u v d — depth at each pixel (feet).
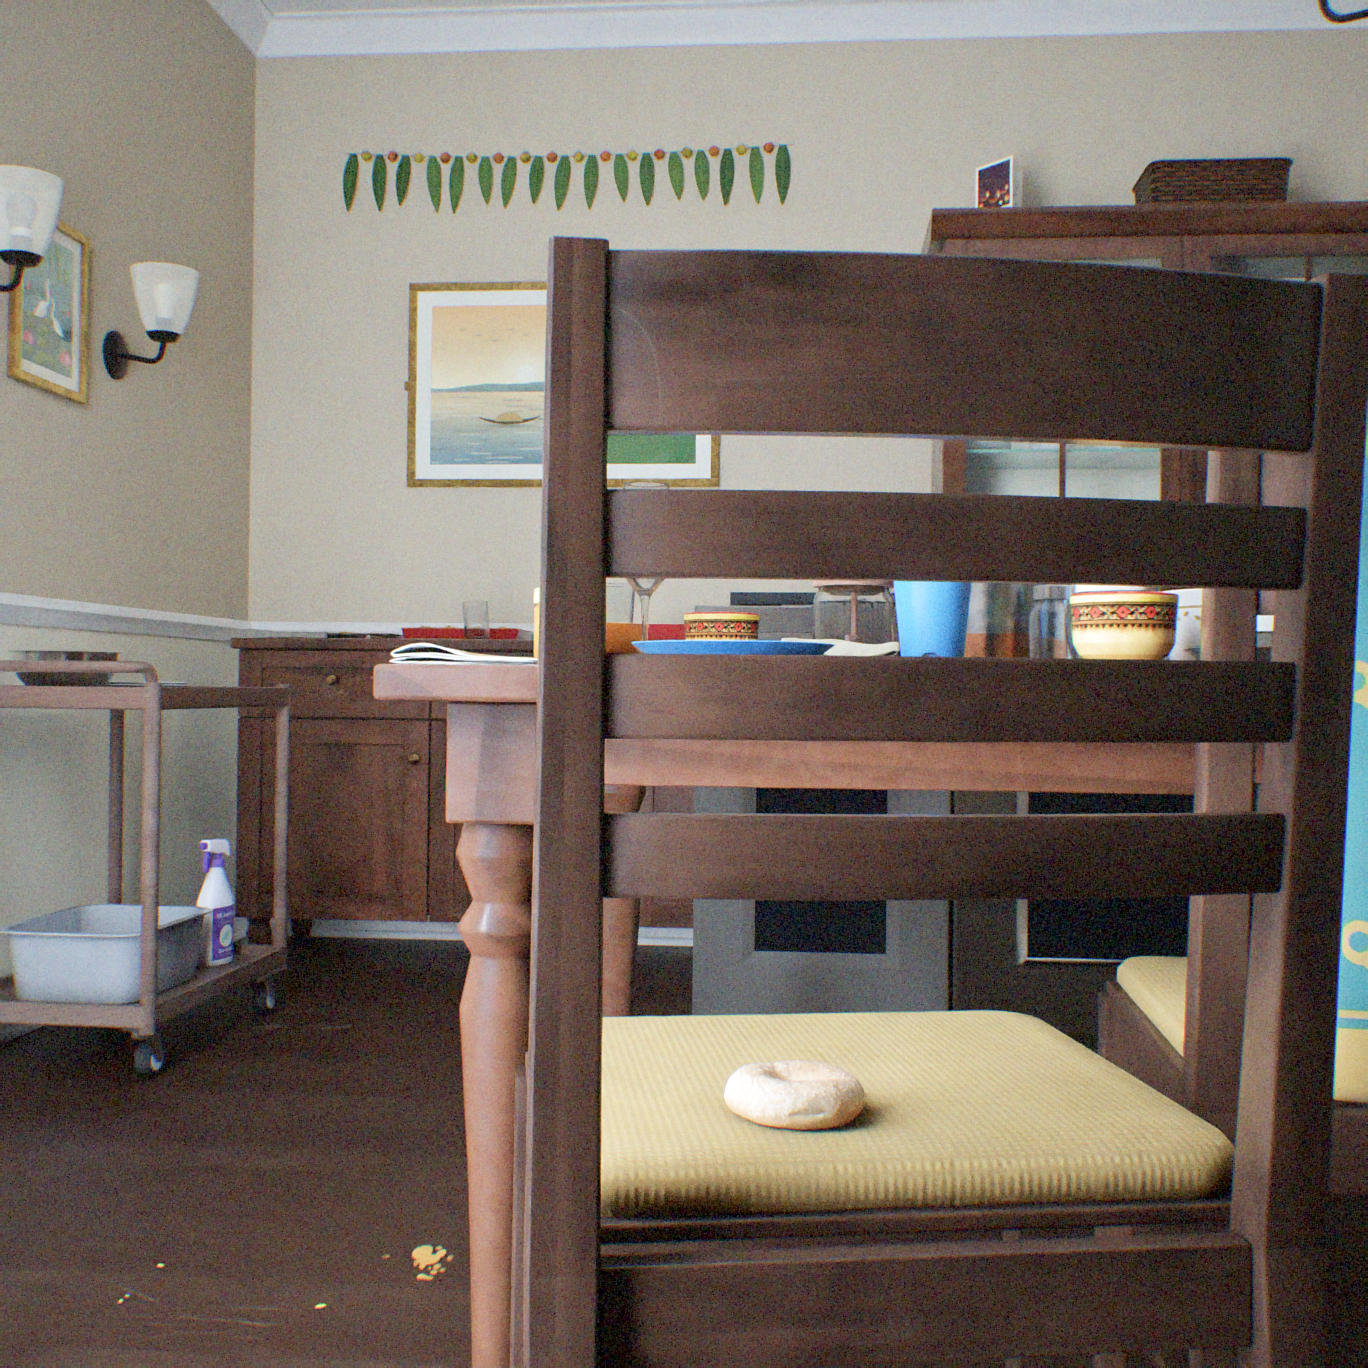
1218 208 12.056
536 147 13.948
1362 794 3.282
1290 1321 2.708
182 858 12.699
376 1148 7.605
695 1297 2.618
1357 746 3.290
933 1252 2.686
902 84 13.663
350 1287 5.853
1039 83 13.557
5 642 9.873
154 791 8.727
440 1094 8.618
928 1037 3.715
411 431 13.954
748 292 2.425
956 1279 2.677
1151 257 12.179
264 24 13.935
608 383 2.447
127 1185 7.009
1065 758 4.194
